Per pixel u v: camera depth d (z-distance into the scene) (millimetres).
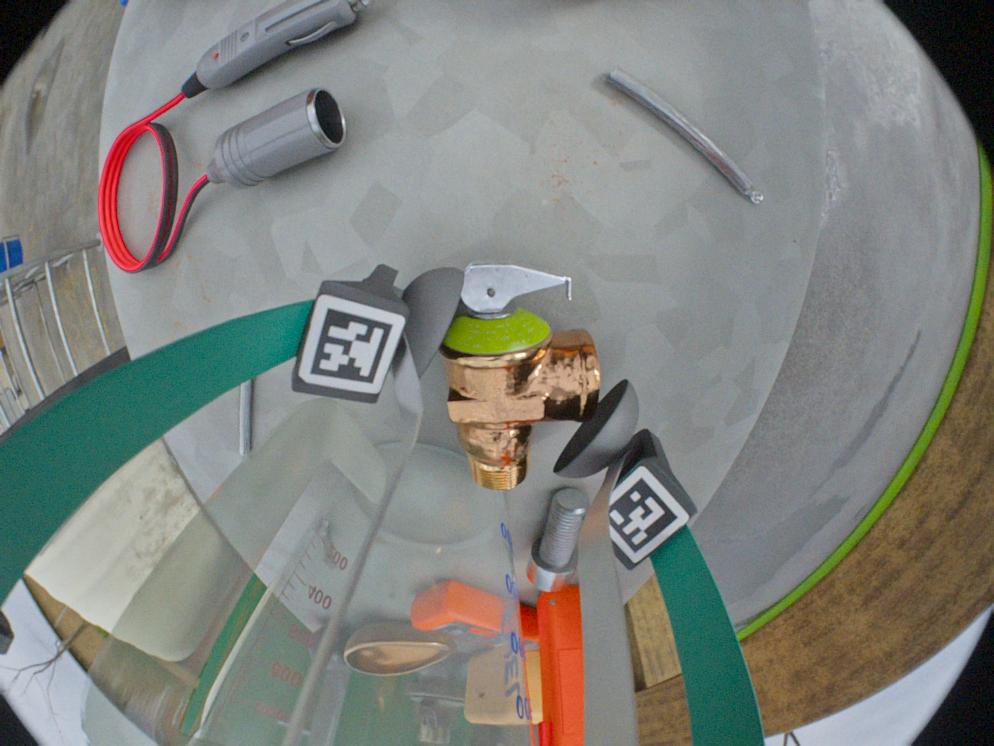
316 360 56
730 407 127
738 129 67
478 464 118
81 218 626
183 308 117
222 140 62
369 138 84
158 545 1189
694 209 88
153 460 1234
